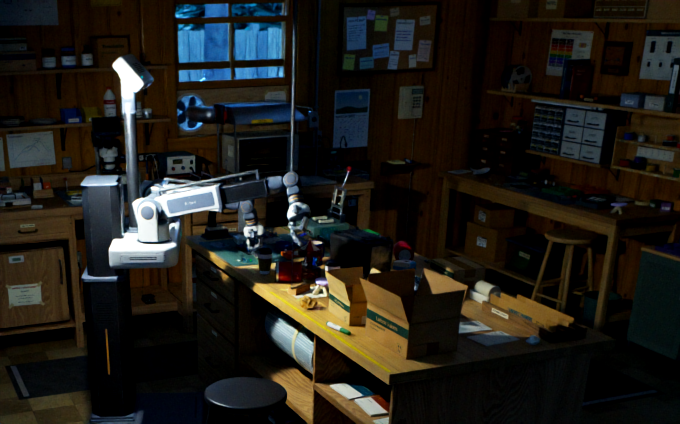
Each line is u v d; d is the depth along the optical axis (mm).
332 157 6256
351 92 6524
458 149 7000
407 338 3023
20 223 5407
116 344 4032
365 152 6750
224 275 4348
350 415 3354
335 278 3383
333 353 3588
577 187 6245
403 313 2995
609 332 5828
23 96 5802
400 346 3071
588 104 5911
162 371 5448
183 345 5857
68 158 6021
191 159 6067
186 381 5308
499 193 6400
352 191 6089
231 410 3369
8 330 5702
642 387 5102
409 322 3325
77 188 6027
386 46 6470
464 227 7292
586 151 6041
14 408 4992
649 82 5673
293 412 4260
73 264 5638
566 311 6376
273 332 4086
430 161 6959
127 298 4014
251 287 3955
